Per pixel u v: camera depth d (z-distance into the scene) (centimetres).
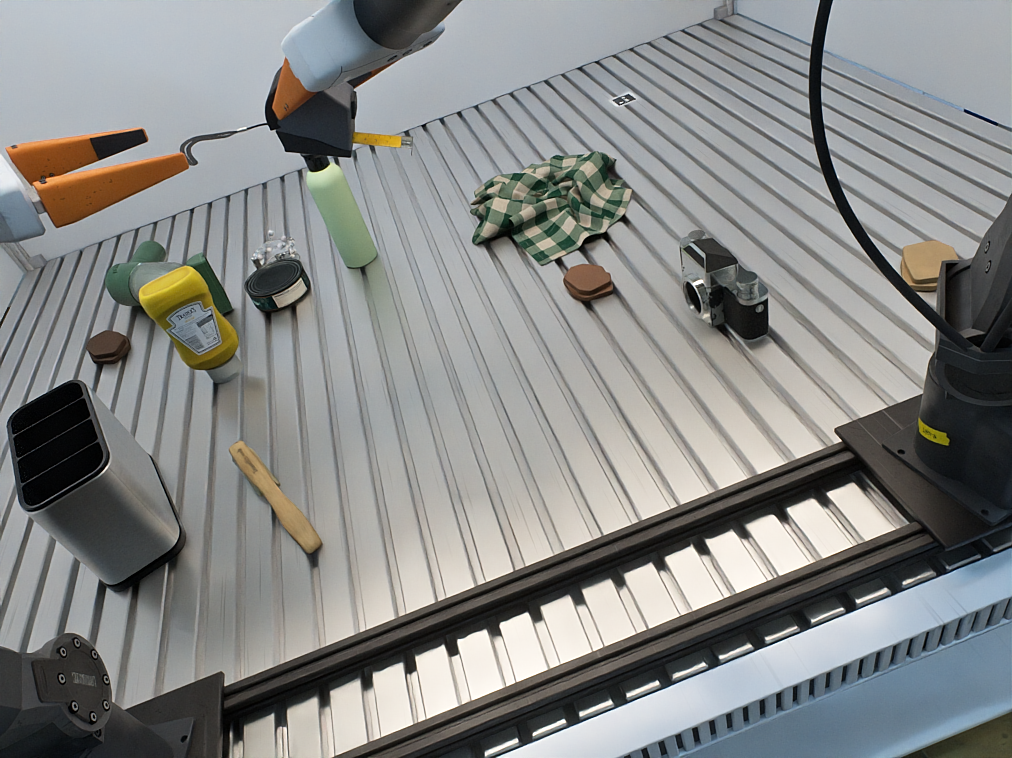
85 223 132.1
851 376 66.9
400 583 62.6
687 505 58.6
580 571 57.4
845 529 57.3
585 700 51.4
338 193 96.7
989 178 83.0
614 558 57.5
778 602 51.0
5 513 83.6
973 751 108.9
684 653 51.5
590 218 96.0
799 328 73.0
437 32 54.5
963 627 51.2
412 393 80.7
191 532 73.4
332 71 49.9
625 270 87.6
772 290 78.8
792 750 93.9
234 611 64.9
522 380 79.5
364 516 69.2
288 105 57.3
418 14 45.9
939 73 96.6
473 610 56.7
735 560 56.3
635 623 55.9
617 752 48.6
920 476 54.7
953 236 77.4
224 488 76.9
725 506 57.7
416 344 87.1
